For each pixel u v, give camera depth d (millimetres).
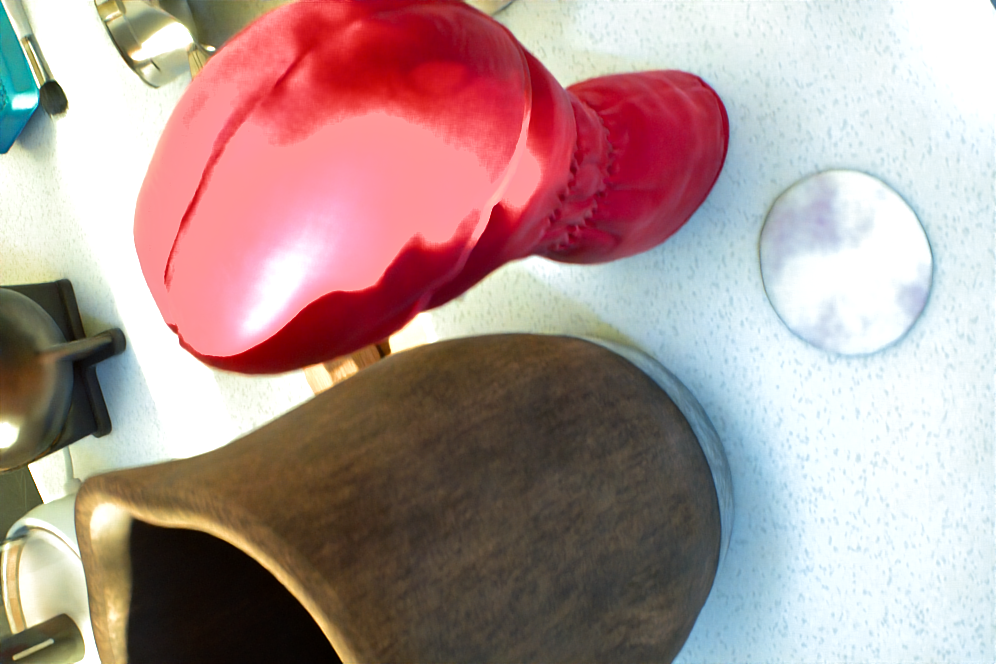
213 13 430
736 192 315
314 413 269
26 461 509
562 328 368
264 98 173
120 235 509
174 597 282
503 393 276
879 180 284
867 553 320
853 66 280
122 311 523
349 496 232
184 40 391
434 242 211
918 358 294
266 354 212
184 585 285
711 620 362
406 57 175
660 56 317
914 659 318
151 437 535
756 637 353
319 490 231
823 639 337
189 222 188
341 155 178
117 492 241
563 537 258
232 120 177
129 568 265
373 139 178
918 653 317
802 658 344
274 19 176
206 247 188
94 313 540
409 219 197
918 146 276
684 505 291
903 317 290
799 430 324
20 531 530
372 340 236
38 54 441
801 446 325
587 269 356
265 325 203
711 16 302
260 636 312
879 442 308
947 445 295
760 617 350
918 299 286
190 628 290
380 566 222
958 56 259
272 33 175
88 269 534
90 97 498
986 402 284
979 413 286
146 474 244
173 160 185
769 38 293
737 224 318
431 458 250
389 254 201
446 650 225
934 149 273
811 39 285
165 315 213
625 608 272
